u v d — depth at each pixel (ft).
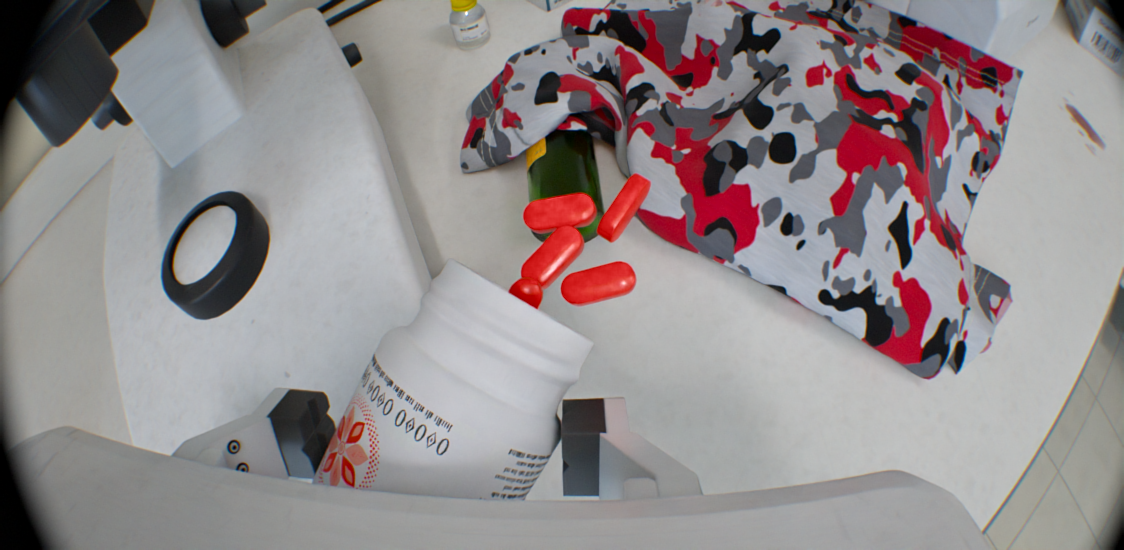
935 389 0.666
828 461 0.643
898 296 0.666
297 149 0.792
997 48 0.844
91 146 1.100
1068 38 1.110
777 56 0.847
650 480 0.307
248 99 0.896
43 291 0.966
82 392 0.791
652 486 0.302
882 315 0.661
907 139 0.735
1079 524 2.588
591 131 0.833
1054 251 0.744
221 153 0.825
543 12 1.171
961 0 0.801
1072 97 0.956
